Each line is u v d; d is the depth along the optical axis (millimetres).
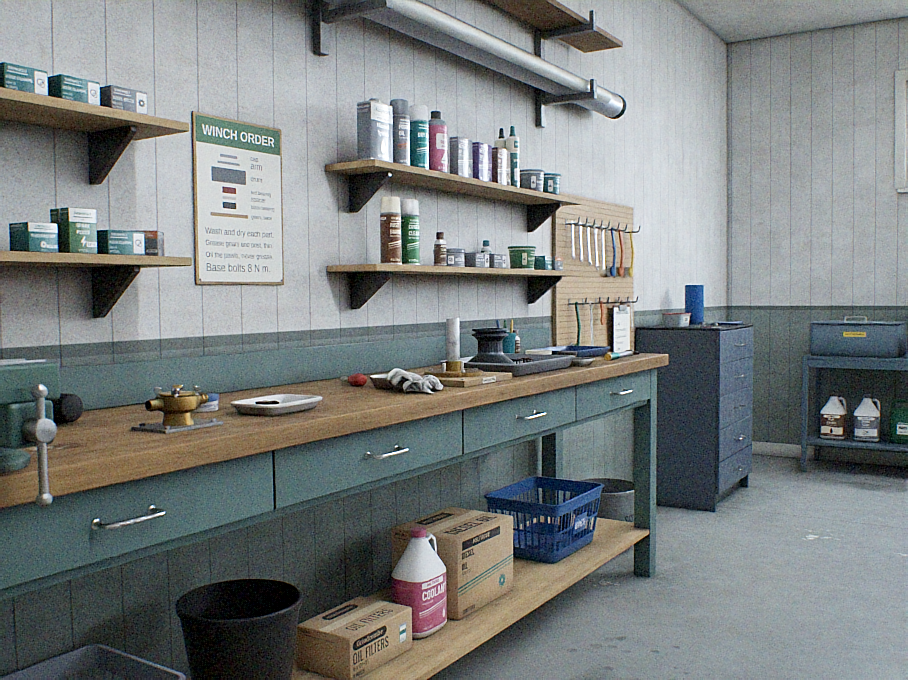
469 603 2592
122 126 1872
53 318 1889
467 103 3277
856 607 3138
